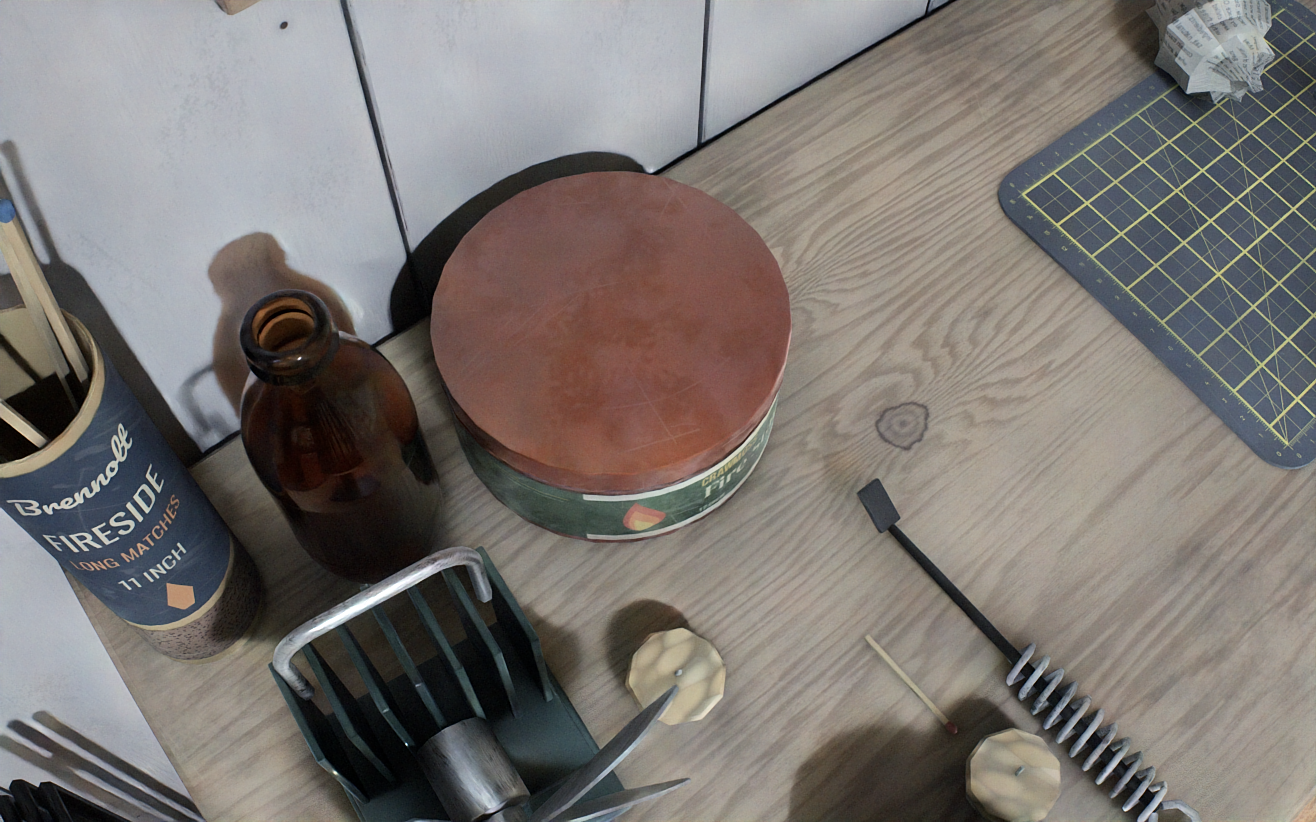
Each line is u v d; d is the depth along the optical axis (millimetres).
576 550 552
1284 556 545
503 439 493
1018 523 555
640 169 653
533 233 541
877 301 613
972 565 546
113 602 456
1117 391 588
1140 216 636
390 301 596
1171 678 518
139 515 411
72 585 547
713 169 654
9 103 371
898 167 654
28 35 358
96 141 408
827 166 655
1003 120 671
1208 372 590
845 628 533
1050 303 613
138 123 415
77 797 609
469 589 543
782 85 680
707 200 549
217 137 445
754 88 663
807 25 649
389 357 600
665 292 525
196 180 454
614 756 337
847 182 649
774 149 660
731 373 506
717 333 516
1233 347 597
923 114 673
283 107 456
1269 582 539
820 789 499
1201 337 600
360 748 362
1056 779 477
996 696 517
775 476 568
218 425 578
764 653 528
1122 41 703
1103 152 657
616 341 514
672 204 548
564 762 420
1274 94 682
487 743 385
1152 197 642
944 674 522
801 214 639
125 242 452
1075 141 661
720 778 502
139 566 431
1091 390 588
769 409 519
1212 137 664
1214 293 612
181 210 460
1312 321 604
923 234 633
